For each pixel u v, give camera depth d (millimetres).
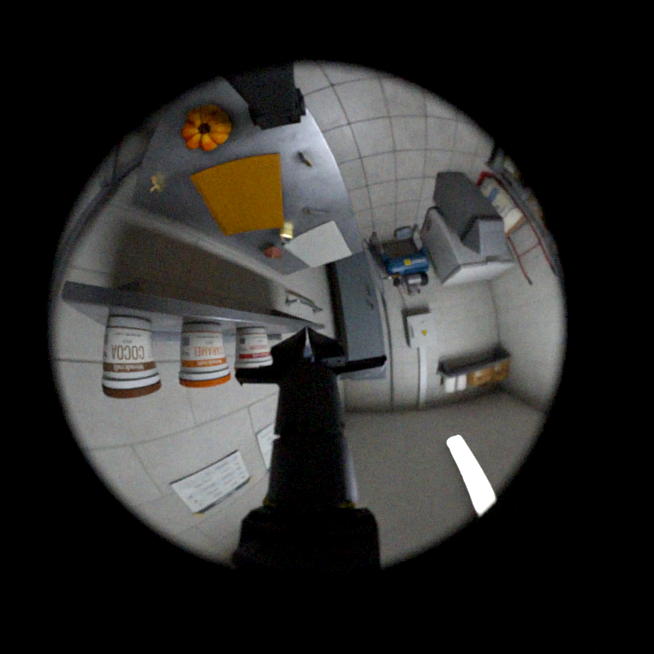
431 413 1032
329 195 305
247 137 103
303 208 355
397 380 1464
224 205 271
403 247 1525
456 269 781
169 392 222
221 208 278
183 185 155
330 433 75
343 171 664
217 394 358
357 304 1398
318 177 241
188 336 171
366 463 709
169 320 145
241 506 190
